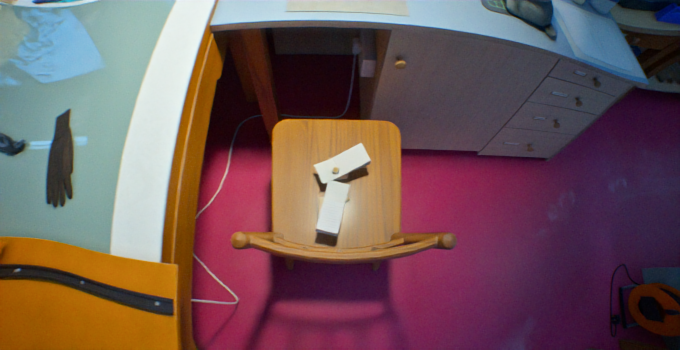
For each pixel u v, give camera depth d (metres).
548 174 1.578
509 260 1.421
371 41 1.078
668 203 1.573
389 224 0.996
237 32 1.159
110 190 0.557
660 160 1.693
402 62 0.895
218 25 0.734
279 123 1.087
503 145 1.439
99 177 0.564
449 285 1.377
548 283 1.385
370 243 0.974
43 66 0.665
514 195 1.528
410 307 1.341
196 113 0.708
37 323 0.431
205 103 0.764
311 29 1.556
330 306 1.329
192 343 0.622
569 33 0.820
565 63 0.851
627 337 1.268
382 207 1.012
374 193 1.025
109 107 0.619
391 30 0.817
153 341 0.455
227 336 1.258
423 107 1.166
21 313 0.435
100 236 0.525
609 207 1.536
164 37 0.686
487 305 1.349
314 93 1.653
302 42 1.644
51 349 0.418
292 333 1.283
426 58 0.916
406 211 1.478
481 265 1.410
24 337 0.422
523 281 1.388
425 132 1.341
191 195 0.693
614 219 1.511
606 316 1.310
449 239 0.594
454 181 1.536
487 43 0.833
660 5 1.134
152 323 0.467
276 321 1.296
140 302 0.474
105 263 0.491
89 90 0.635
